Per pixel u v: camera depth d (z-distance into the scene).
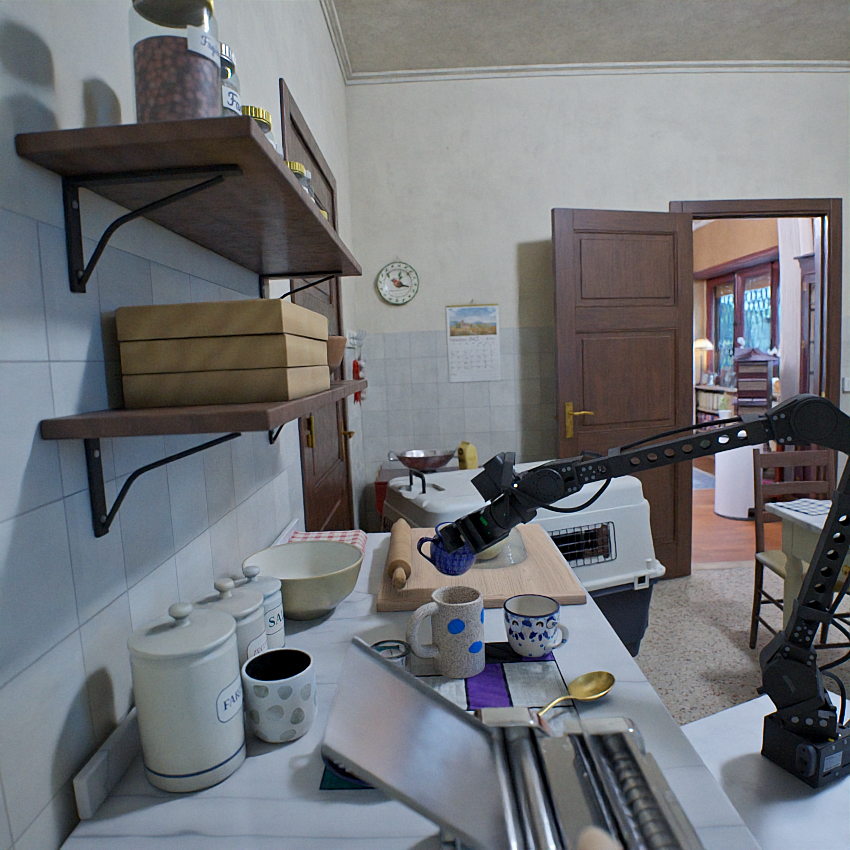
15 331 0.575
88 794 0.610
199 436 1.043
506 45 3.025
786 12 2.733
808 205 3.327
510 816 0.451
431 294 3.426
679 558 3.457
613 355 3.232
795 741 0.866
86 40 0.708
